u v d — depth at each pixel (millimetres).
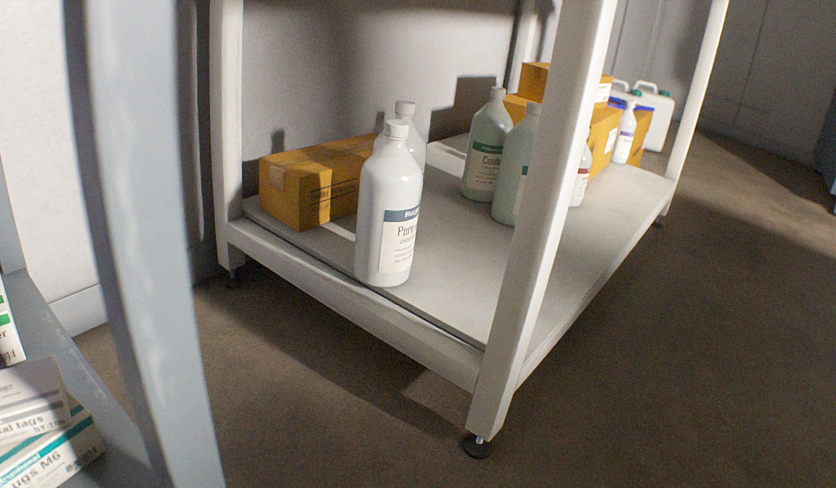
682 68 3105
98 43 154
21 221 627
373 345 862
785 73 2702
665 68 3176
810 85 2626
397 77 1217
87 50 153
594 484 644
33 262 662
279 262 806
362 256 719
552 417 755
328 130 1098
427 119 1391
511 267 539
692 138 2798
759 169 2424
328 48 1002
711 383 856
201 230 919
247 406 699
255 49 862
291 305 930
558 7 1802
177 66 752
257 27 846
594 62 425
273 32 878
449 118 1480
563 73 438
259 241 831
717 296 1151
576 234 982
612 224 1051
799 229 1684
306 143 1060
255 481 590
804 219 1803
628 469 670
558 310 738
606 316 1023
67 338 486
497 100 988
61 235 689
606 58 2489
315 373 782
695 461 687
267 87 919
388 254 705
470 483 632
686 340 973
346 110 1119
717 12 1183
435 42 1284
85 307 757
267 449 638
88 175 185
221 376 743
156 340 224
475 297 743
